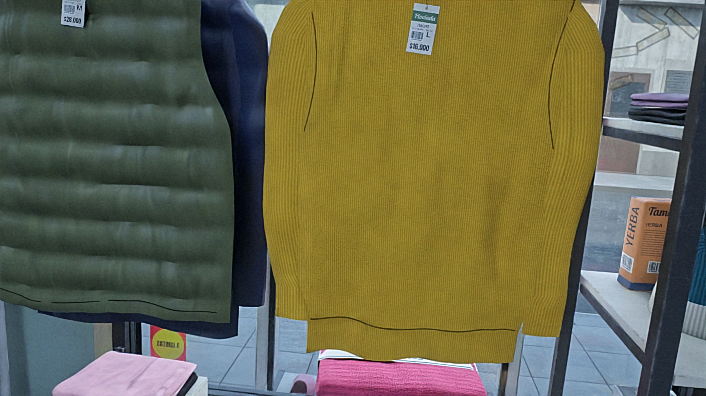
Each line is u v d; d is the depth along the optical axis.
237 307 1.161
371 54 0.900
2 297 1.043
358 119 0.924
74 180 0.990
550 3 0.861
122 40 0.921
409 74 0.899
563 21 0.865
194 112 0.946
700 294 0.851
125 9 0.918
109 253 1.003
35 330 1.657
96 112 0.949
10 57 0.963
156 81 0.933
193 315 1.018
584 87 0.877
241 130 1.059
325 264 0.972
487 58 0.885
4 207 1.015
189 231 0.988
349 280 0.984
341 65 0.908
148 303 1.010
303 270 0.982
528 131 0.900
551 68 0.880
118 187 0.978
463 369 1.220
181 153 0.955
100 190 0.978
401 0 0.881
